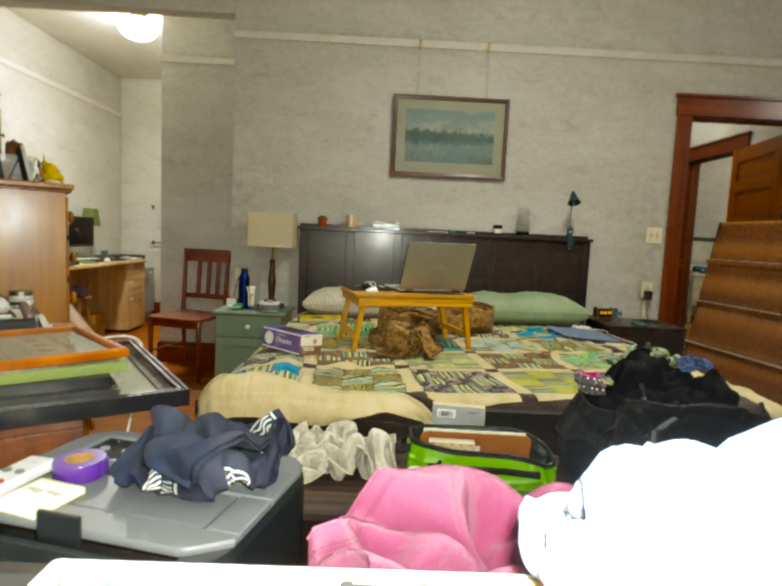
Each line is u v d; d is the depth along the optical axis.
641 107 3.815
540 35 3.756
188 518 0.689
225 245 4.493
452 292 2.598
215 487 0.712
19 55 4.816
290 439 0.820
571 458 1.544
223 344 3.515
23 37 4.858
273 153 3.802
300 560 0.862
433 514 0.356
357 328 2.388
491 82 3.781
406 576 0.250
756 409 1.826
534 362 2.348
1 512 0.681
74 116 5.706
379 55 3.750
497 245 3.802
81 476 0.764
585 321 3.957
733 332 3.811
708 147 5.459
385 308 2.802
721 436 1.271
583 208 3.877
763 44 3.788
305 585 0.249
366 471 1.506
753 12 3.765
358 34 3.734
